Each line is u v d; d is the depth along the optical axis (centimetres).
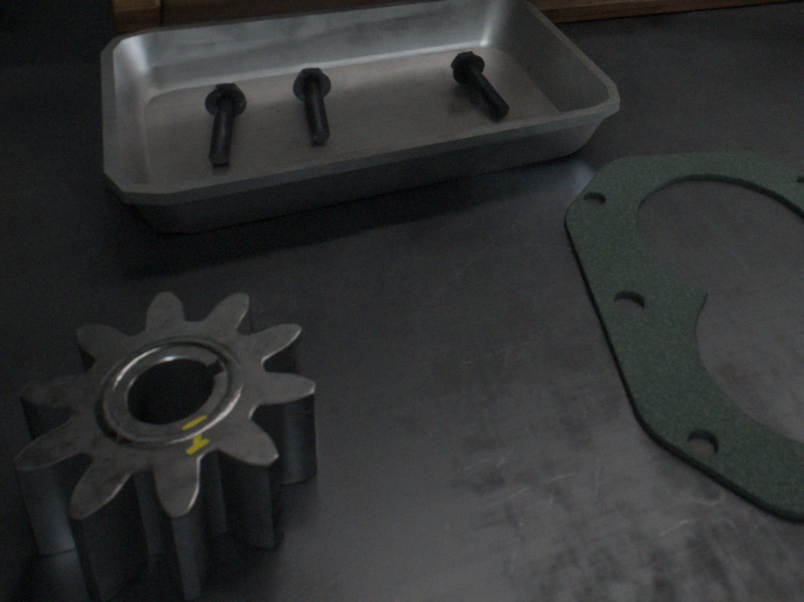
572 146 36.9
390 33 43.0
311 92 37.4
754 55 48.8
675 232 33.5
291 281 28.9
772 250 33.0
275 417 21.0
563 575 20.7
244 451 19.5
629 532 21.9
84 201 31.3
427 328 27.6
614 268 30.8
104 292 27.4
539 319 28.5
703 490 23.2
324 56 41.6
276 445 21.4
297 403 21.0
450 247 31.3
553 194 34.9
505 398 25.4
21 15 43.9
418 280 29.6
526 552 21.1
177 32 38.2
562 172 36.4
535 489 22.8
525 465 23.4
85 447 19.1
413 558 20.7
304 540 20.8
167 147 34.3
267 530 20.2
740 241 33.4
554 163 36.9
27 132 34.8
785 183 36.8
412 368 26.1
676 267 31.6
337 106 38.5
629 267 30.9
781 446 24.5
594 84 38.5
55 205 30.9
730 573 21.1
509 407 25.1
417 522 21.5
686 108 42.5
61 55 40.7
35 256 28.5
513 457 23.6
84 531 17.7
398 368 26.0
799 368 27.7
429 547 21.0
